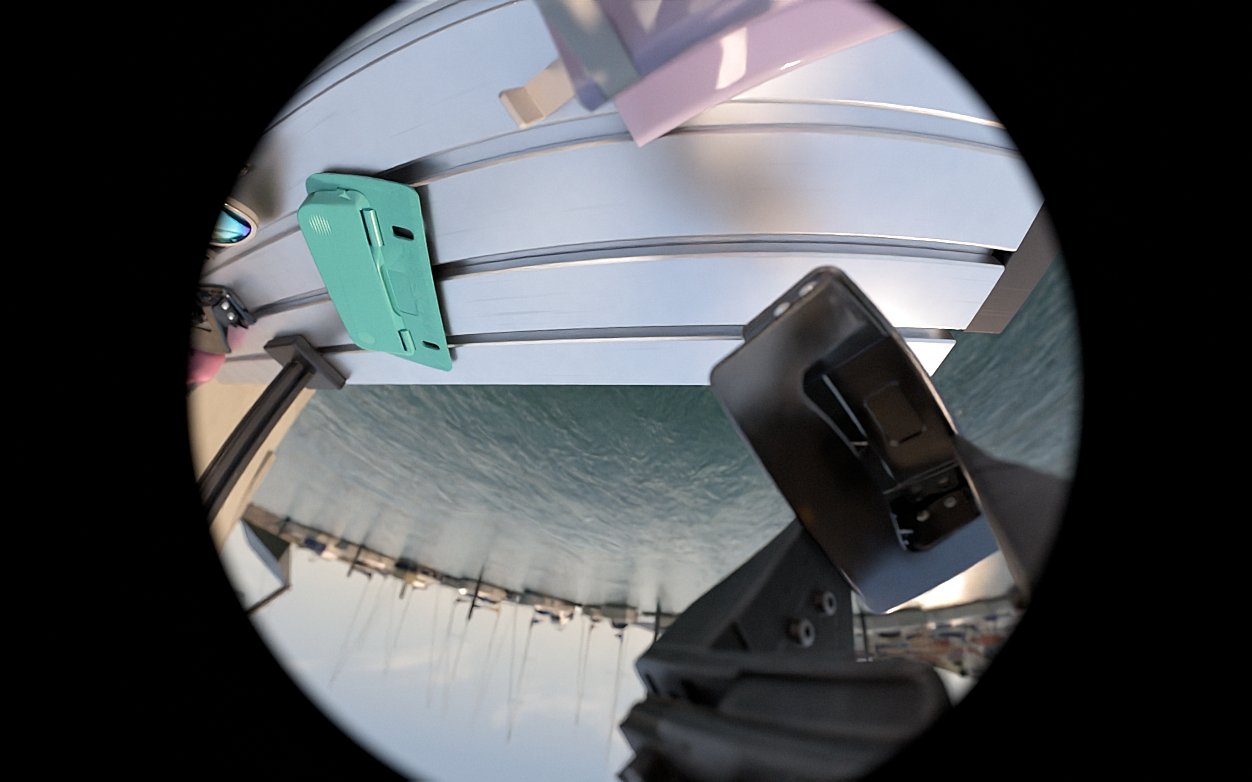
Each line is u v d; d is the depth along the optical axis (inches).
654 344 7.03
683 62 2.97
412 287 6.10
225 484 6.12
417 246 5.32
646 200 4.65
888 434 3.56
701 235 5.02
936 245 4.74
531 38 3.05
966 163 3.30
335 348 8.87
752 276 5.45
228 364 10.40
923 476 3.36
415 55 3.12
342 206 4.48
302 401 48.69
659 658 2.23
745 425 3.36
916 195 3.85
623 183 4.48
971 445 2.49
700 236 5.46
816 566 3.18
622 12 1.97
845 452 3.03
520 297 6.39
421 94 3.53
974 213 3.78
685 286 5.79
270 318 7.63
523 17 2.85
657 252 5.50
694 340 6.80
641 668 2.35
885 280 5.05
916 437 3.33
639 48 2.07
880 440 3.61
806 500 3.23
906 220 4.18
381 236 5.20
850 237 5.01
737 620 2.33
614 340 7.10
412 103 3.61
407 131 3.93
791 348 3.09
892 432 3.53
